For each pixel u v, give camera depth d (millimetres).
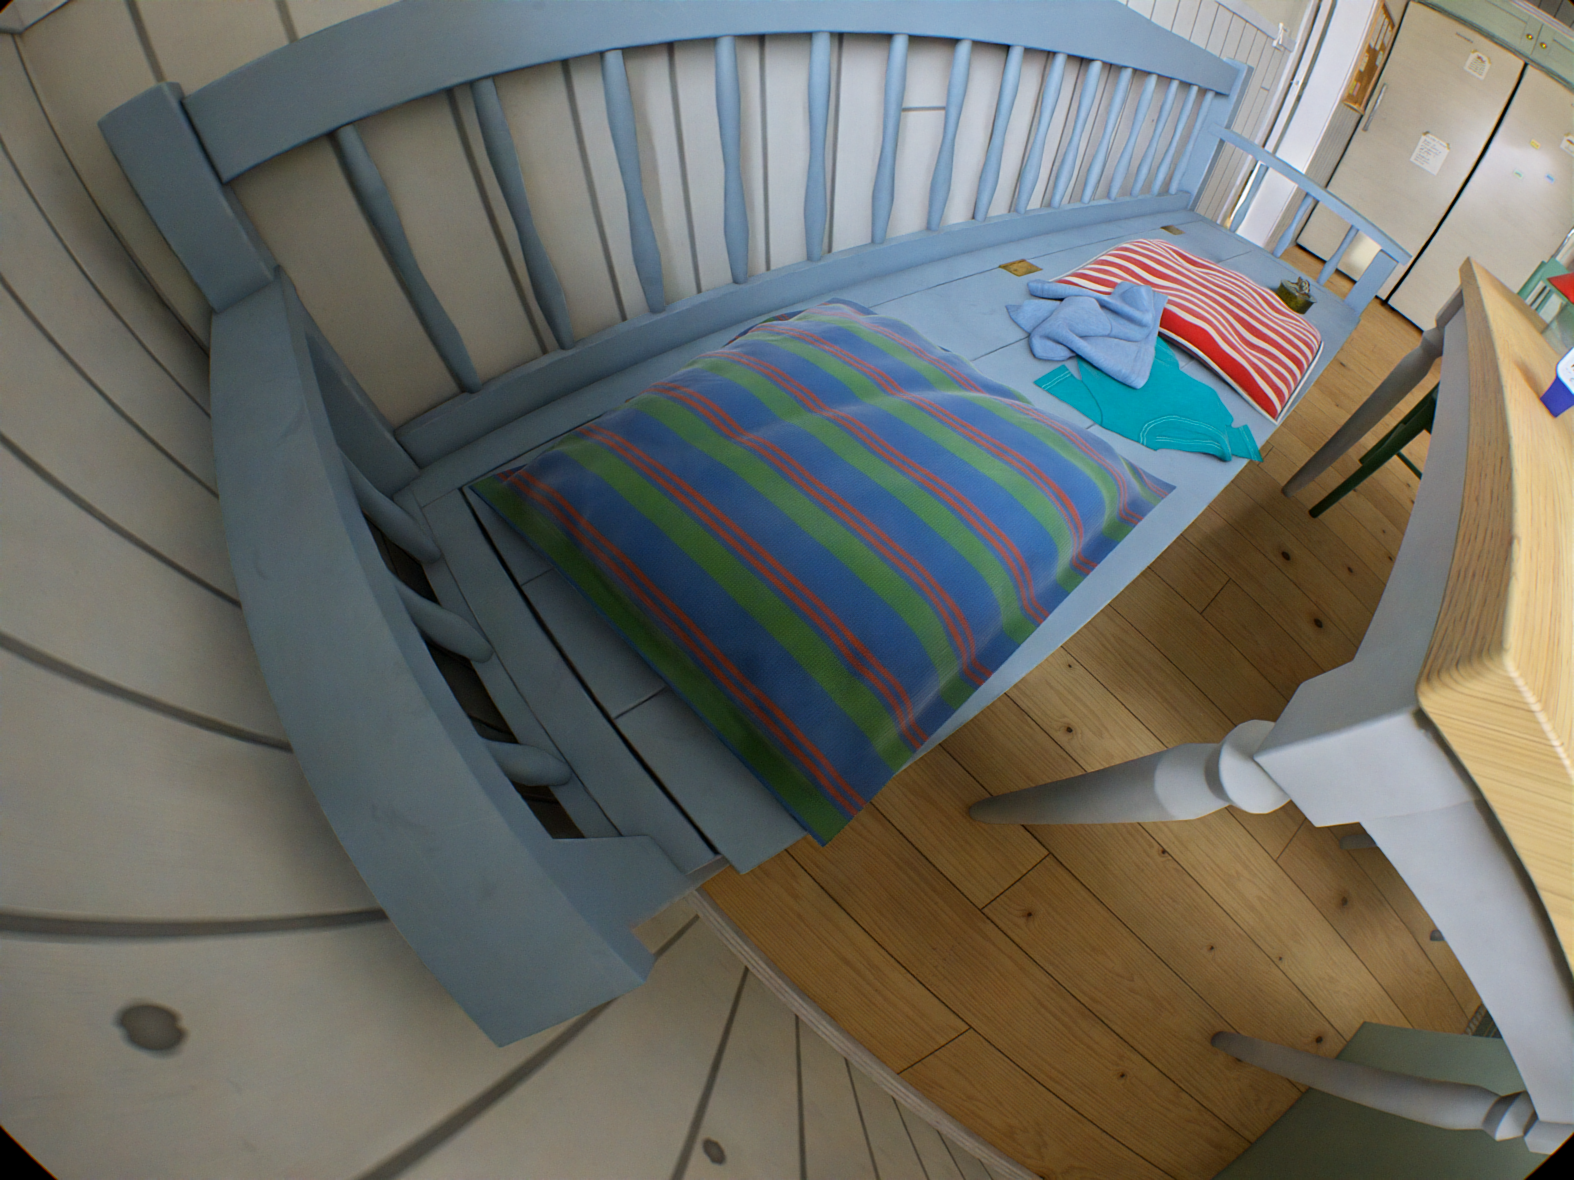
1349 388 1318
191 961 72
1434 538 230
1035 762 773
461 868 144
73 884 52
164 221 167
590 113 349
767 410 374
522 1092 134
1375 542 988
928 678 323
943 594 327
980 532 341
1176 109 701
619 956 138
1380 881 593
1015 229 718
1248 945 581
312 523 189
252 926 104
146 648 136
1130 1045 518
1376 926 545
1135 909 642
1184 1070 474
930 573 327
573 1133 128
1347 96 931
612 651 399
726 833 334
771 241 595
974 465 356
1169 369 551
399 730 160
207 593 197
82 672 97
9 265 70
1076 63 518
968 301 634
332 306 357
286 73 152
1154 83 545
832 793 307
